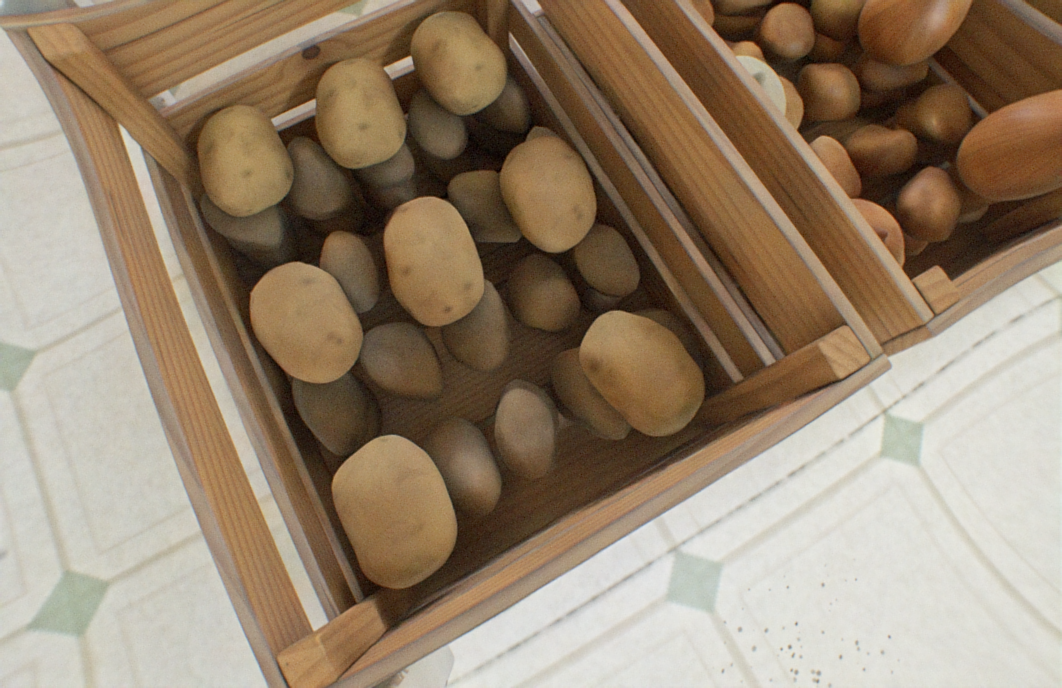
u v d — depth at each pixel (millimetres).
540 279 421
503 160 539
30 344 494
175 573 441
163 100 415
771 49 496
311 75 447
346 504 322
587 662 427
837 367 267
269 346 358
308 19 399
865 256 294
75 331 498
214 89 410
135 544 447
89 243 523
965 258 515
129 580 439
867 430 478
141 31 342
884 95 515
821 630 433
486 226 437
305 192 443
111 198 301
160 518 453
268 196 399
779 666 426
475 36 417
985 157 406
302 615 279
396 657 232
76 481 460
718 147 303
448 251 368
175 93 571
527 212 382
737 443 264
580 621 436
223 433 301
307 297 355
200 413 287
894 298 288
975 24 471
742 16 538
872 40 450
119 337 496
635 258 477
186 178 442
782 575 446
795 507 460
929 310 277
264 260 474
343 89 398
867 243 288
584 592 442
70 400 480
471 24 426
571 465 460
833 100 476
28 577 440
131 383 485
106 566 442
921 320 277
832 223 305
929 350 499
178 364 290
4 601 436
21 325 499
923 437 477
